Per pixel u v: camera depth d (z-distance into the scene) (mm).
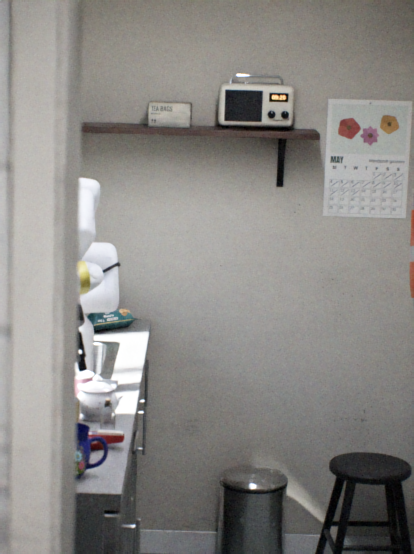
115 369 4408
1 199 1672
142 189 5083
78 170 1844
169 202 5092
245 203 5091
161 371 5206
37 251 1672
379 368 5201
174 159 5063
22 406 1706
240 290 5150
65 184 1669
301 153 5058
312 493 5290
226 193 5085
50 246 1671
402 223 5103
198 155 5060
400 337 5180
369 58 4996
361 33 4980
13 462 1719
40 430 1712
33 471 1721
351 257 5126
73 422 1888
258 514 5016
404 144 5046
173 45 4990
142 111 5032
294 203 5091
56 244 1672
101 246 4078
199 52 4994
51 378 1700
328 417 5236
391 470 4958
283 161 5016
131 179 5077
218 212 5098
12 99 1640
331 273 5137
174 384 5215
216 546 5321
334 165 5061
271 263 5131
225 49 4992
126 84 5015
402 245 5118
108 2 4963
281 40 4986
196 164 5066
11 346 1693
